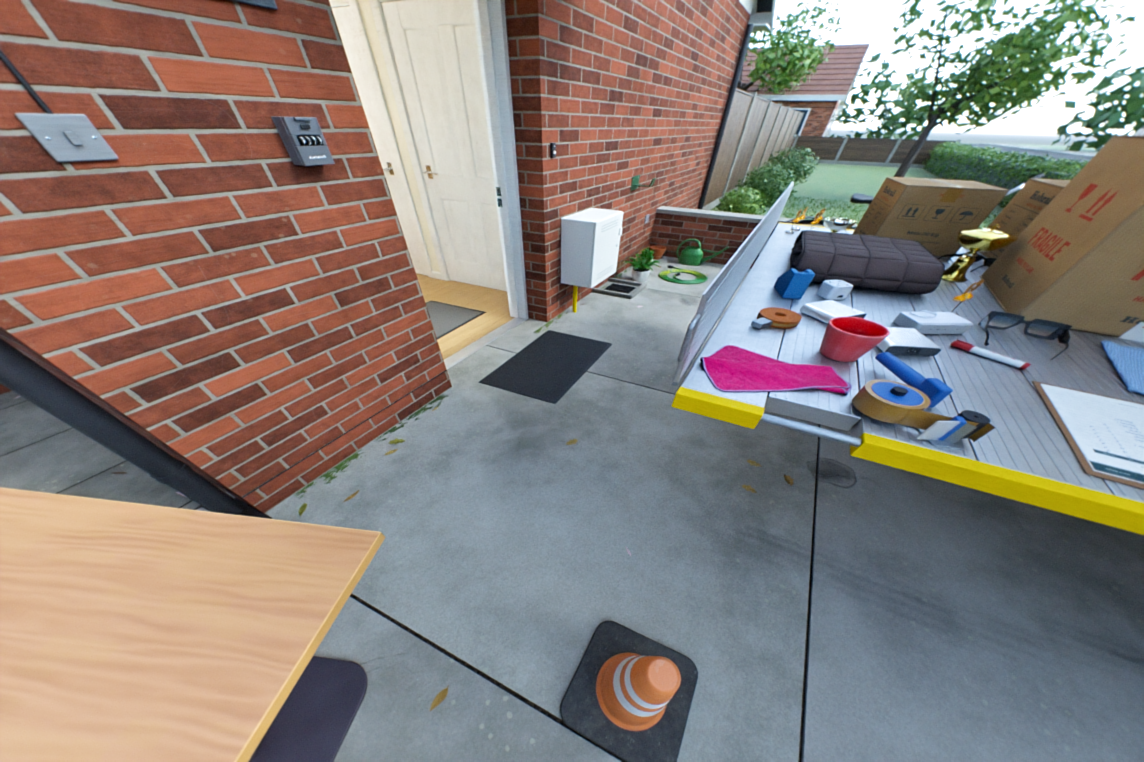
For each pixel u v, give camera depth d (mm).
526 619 1077
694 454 1626
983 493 1482
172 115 786
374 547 587
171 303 903
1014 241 1171
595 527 1325
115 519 611
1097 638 1065
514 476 1507
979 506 1430
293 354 1204
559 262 2461
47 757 385
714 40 3239
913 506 1424
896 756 857
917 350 859
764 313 999
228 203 919
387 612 1085
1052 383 788
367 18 2109
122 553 564
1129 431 659
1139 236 841
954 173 9930
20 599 508
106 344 837
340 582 535
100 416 899
